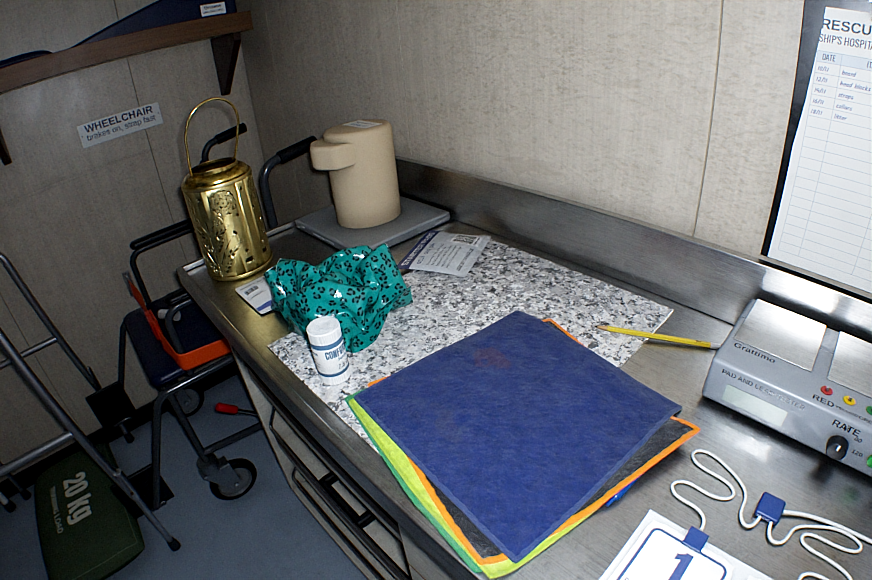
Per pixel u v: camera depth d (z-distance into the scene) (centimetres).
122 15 111.5
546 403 49.3
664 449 41.3
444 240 82.6
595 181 69.4
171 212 144.4
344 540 103.7
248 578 109.5
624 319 61.8
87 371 133.4
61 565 98.8
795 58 41.8
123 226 134.6
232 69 130.4
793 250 49.4
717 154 53.7
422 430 47.6
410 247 85.4
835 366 41.4
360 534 88.5
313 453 110.5
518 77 71.4
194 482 137.0
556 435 45.6
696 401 48.3
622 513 38.2
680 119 55.5
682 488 39.4
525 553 35.4
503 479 41.7
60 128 111.4
